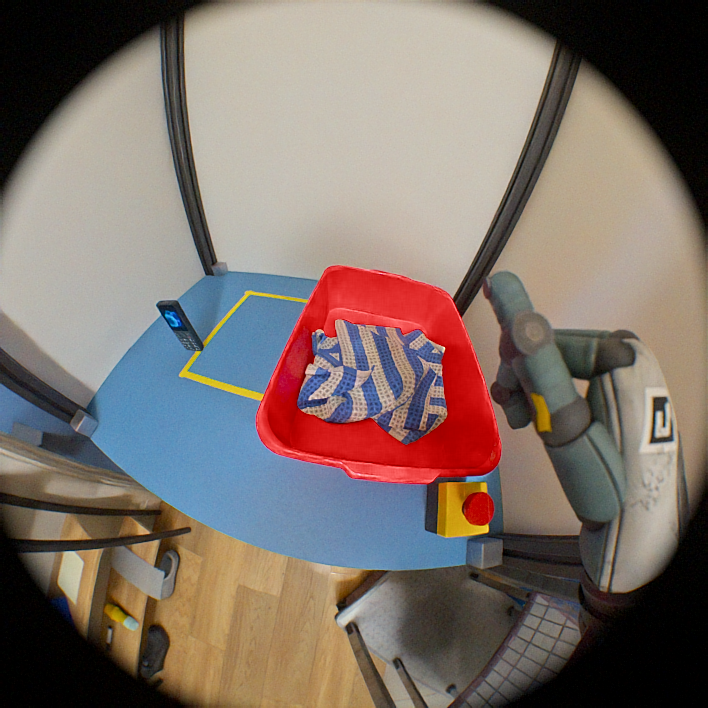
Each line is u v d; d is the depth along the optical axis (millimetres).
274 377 192
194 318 383
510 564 114
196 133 206
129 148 120
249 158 275
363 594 397
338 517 196
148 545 312
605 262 100
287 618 360
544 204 182
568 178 117
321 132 233
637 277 62
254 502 192
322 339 337
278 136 239
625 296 81
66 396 148
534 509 147
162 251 326
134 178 169
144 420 221
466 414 236
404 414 276
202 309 406
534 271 231
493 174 227
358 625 308
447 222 339
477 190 265
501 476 231
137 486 445
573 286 155
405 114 185
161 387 264
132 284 273
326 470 233
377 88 152
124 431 198
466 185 265
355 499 212
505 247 307
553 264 188
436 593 382
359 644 217
